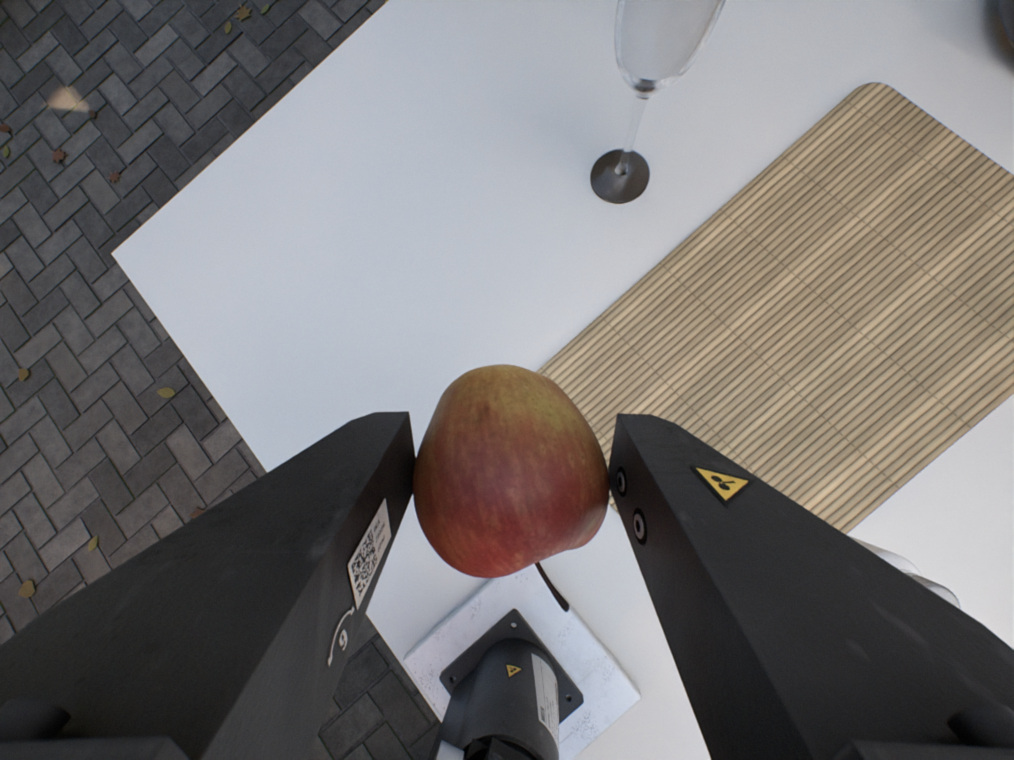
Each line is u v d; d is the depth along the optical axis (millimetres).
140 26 1449
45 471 1273
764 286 303
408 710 1045
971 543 270
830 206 304
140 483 1225
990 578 266
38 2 1519
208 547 55
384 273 350
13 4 1536
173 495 1206
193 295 372
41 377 1318
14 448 1298
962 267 287
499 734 199
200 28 1408
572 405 100
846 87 317
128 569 52
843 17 324
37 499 1267
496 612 292
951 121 304
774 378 294
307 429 341
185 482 1207
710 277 309
